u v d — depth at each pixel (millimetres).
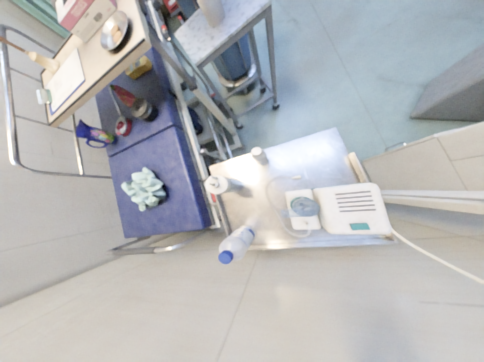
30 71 695
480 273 222
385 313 189
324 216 263
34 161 604
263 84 1123
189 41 630
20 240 508
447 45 814
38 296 460
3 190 513
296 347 170
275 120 1180
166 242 900
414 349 147
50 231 577
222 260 259
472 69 598
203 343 197
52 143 675
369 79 947
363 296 222
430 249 307
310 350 164
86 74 463
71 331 271
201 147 1050
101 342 232
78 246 633
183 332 221
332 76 1028
